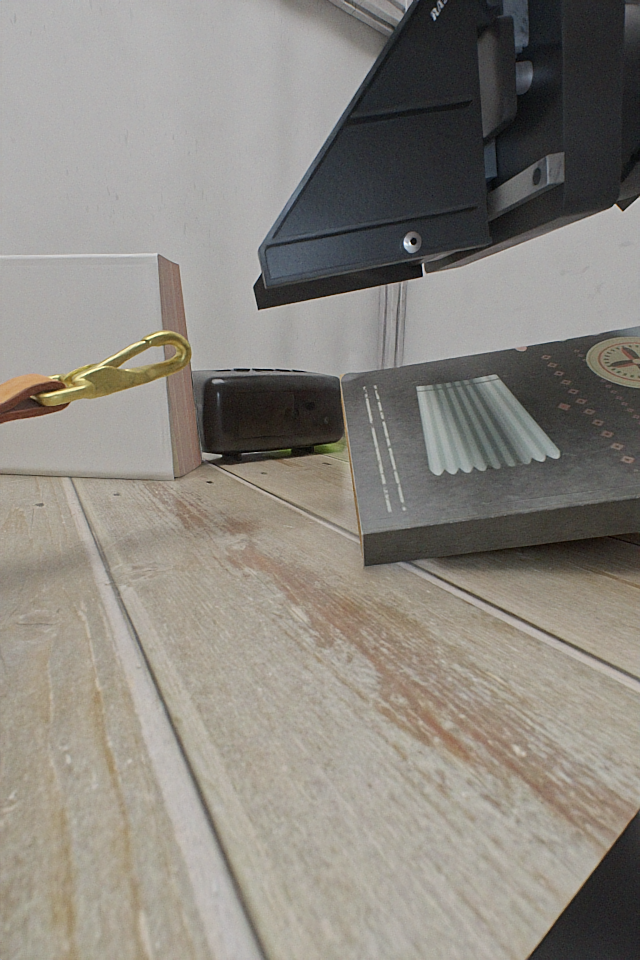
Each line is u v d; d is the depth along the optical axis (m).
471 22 0.116
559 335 0.655
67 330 0.290
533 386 0.207
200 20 0.617
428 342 0.856
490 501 0.164
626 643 0.128
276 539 0.204
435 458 0.185
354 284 0.196
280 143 0.717
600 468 0.167
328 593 0.155
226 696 0.105
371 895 0.065
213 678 0.111
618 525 0.165
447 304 0.810
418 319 0.868
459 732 0.095
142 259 0.274
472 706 0.103
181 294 0.311
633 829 0.077
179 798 0.080
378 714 0.100
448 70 0.118
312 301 0.814
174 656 0.120
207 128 0.652
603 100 0.115
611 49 0.111
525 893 0.066
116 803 0.079
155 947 0.059
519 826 0.076
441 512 0.164
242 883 0.067
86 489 0.286
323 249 0.126
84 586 0.158
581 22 0.108
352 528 0.220
